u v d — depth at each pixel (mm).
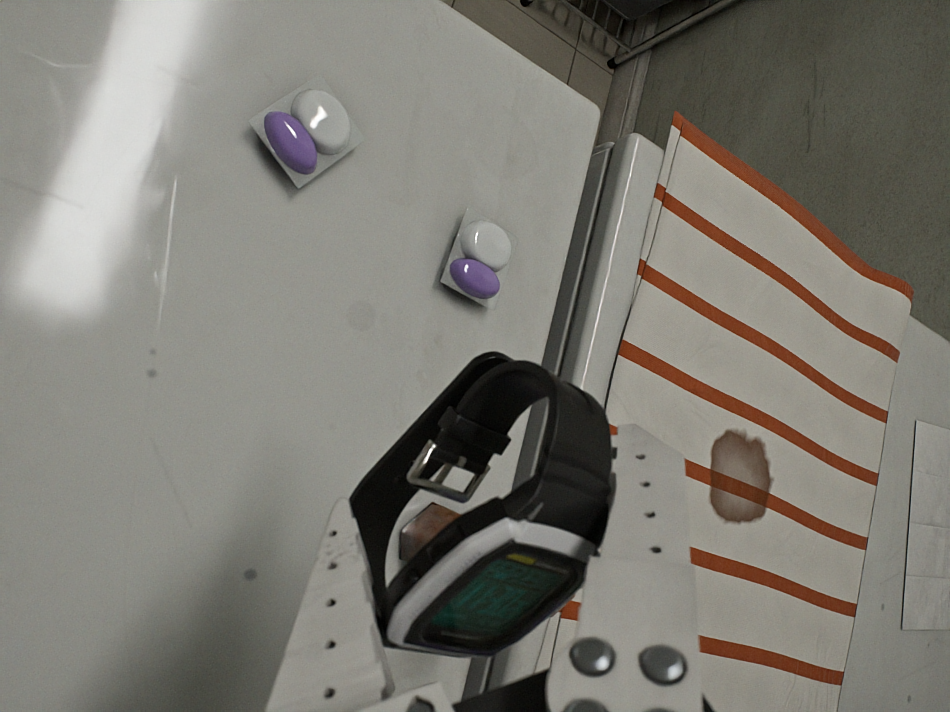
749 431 473
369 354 334
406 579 137
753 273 480
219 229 300
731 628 458
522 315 382
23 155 264
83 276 273
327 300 324
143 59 287
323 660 123
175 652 286
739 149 1350
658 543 134
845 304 534
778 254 493
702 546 446
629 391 416
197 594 291
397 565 339
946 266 965
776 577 484
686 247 445
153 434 285
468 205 366
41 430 265
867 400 547
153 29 289
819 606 508
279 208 314
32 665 261
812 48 1279
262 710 304
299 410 316
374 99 340
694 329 447
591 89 1729
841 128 1174
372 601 146
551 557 140
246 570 302
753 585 471
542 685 110
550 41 1666
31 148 265
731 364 466
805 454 504
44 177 267
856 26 1213
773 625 480
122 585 277
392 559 338
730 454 462
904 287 555
